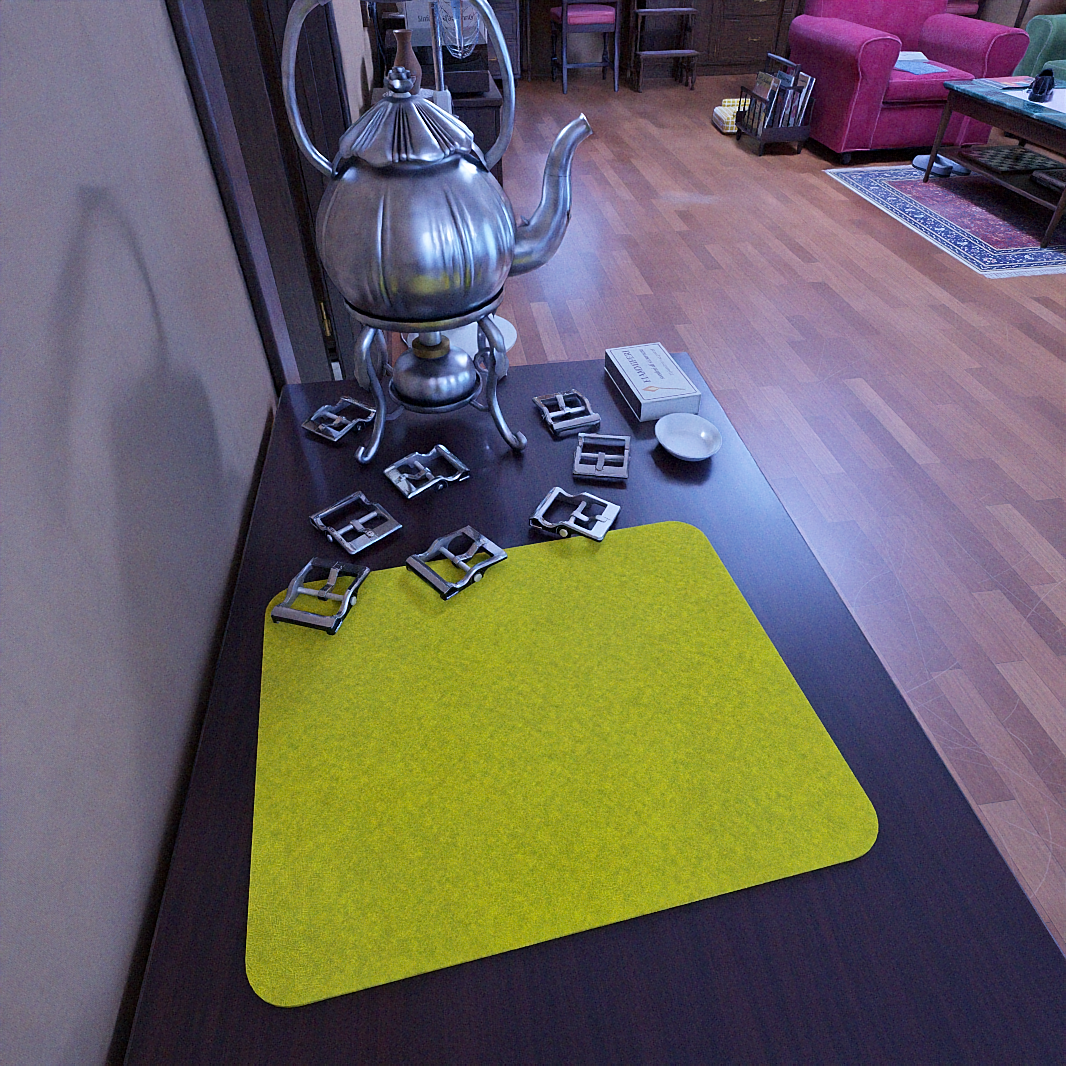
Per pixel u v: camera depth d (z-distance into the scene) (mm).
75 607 349
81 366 379
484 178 563
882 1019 334
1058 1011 336
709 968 351
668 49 5679
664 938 361
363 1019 336
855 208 3427
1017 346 2392
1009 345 2398
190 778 432
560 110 5010
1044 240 3000
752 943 359
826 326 2517
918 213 3351
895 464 1915
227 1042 330
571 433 696
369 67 2940
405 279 544
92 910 337
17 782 293
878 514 1764
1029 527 1722
